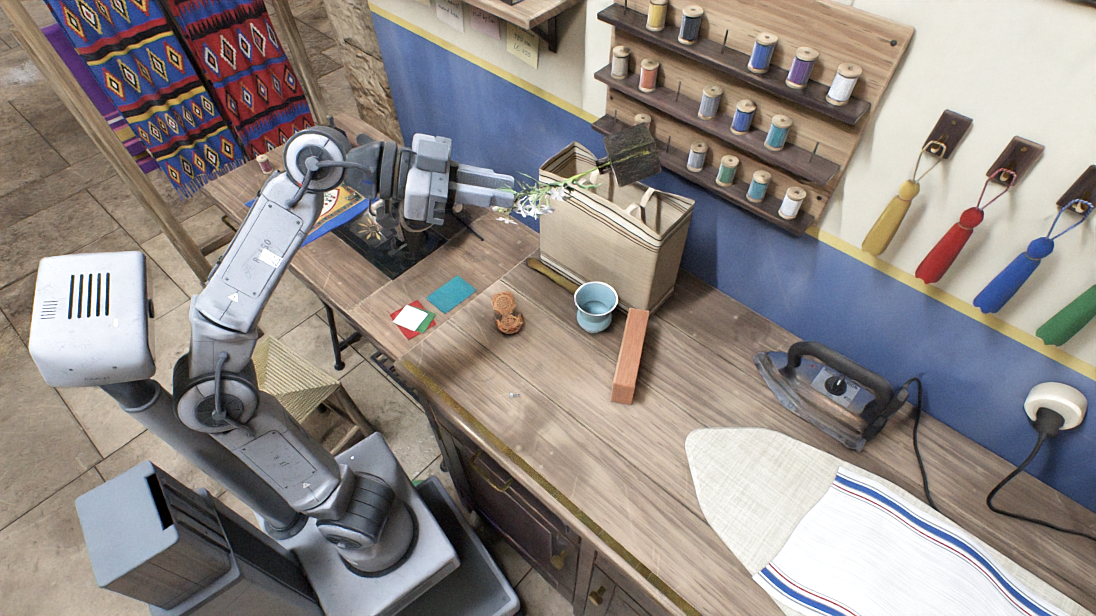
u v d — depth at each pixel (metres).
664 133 1.064
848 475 0.915
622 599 1.151
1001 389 0.936
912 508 0.883
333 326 1.984
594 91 1.143
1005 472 0.995
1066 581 0.892
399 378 2.111
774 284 1.132
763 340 1.163
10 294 2.353
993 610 0.798
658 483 0.984
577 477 0.990
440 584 1.452
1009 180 0.735
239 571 0.794
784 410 1.067
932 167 0.756
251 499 1.035
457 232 1.477
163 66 1.544
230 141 1.790
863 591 0.813
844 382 1.017
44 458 1.924
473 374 1.115
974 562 0.836
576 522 0.943
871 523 0.870
